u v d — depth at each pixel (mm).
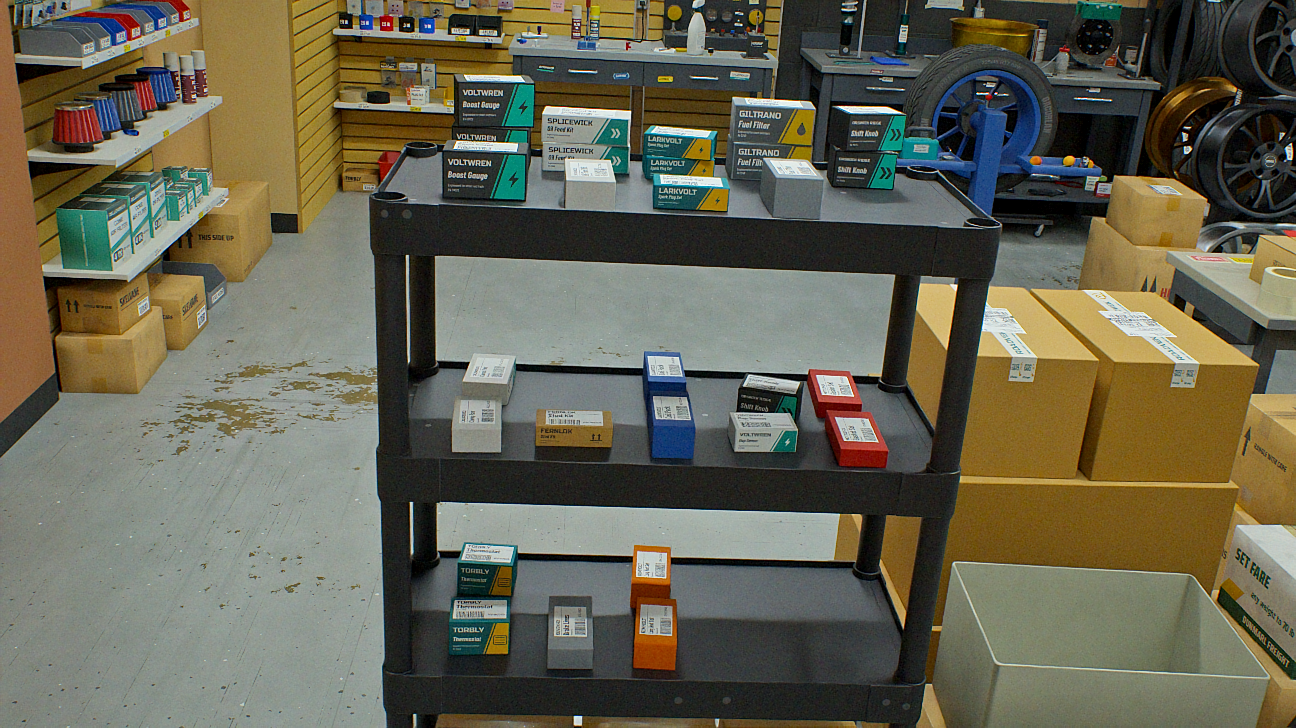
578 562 2355
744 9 6780
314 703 2730
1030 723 2058
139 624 2969
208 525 3424
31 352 3910
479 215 1705
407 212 1695
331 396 4293
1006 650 2389
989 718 2056
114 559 3233
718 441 1978
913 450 1989
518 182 1772
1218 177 5053
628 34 6904
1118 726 2059
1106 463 2412
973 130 5358
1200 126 5543
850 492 1892
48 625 2944
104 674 2783
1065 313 2586
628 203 1806
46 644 2874
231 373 4432
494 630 2045
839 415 2028
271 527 3433
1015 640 2381
